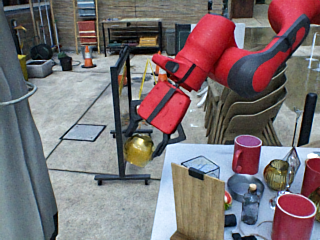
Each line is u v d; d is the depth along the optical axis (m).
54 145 3.423
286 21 0.715
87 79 5.868
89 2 7.766
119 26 7.428
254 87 0.663
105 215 2.351
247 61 0.653
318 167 0.827
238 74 0.659
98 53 8.006
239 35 4.230
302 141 2.313
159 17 8.023
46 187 0.781
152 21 7.303
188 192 0.604
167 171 0.951
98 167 2.982
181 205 0.636
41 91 5.246
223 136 2.597
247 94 0.682
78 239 2.132
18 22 6.559
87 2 7.772
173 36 7.464
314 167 0.828
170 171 0.950
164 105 0.702
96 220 2.302
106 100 4.749
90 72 6.351
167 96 0.693
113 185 2.705
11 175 0.669
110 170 2.928
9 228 0.687
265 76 0.663
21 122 0.705
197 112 4.214
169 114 0.697
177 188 0.619
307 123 2.249
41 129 3.822
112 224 2.260
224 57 0.708
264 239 0.689
